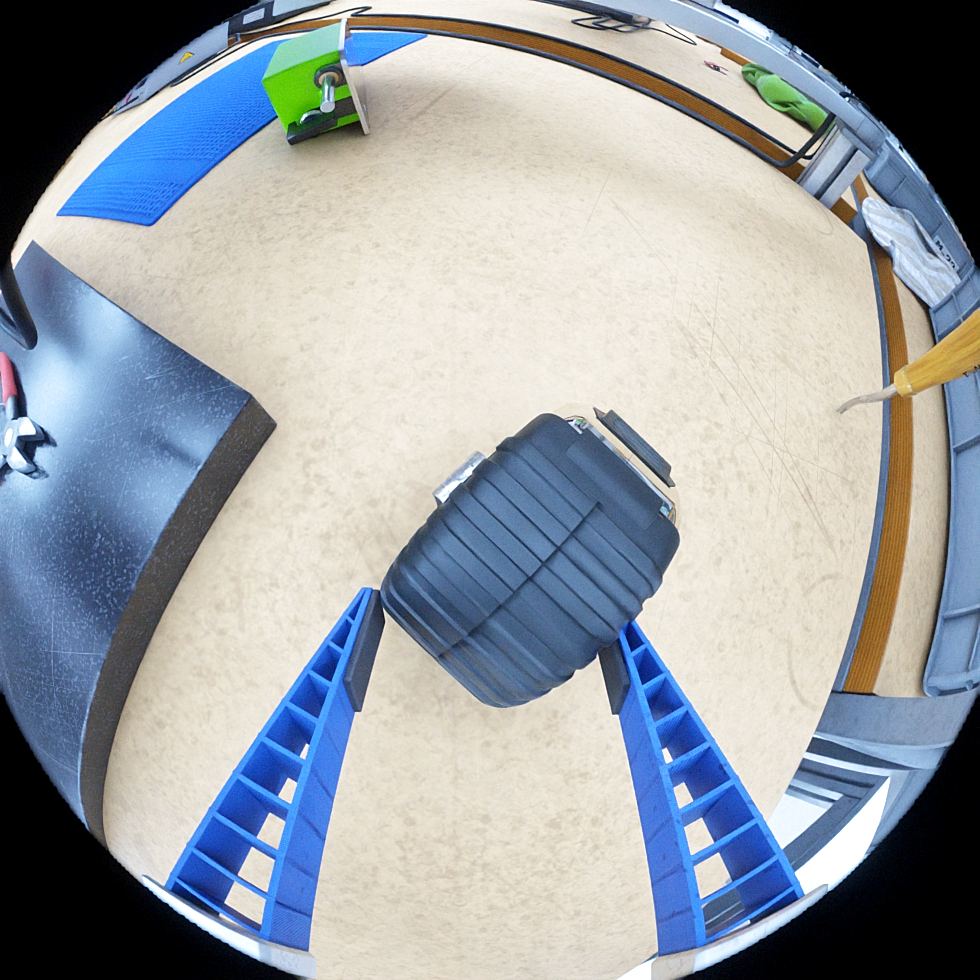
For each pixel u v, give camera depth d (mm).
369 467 169
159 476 129
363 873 124
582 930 121
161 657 138
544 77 277
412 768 140
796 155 255
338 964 99
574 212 221
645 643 94
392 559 161
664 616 166
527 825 138
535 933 120
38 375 130
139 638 129
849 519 190
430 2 367
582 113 260
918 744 102
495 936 118
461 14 340
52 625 106
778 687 162
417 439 174
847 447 202
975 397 187
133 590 118
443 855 131
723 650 164
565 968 111
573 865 133
